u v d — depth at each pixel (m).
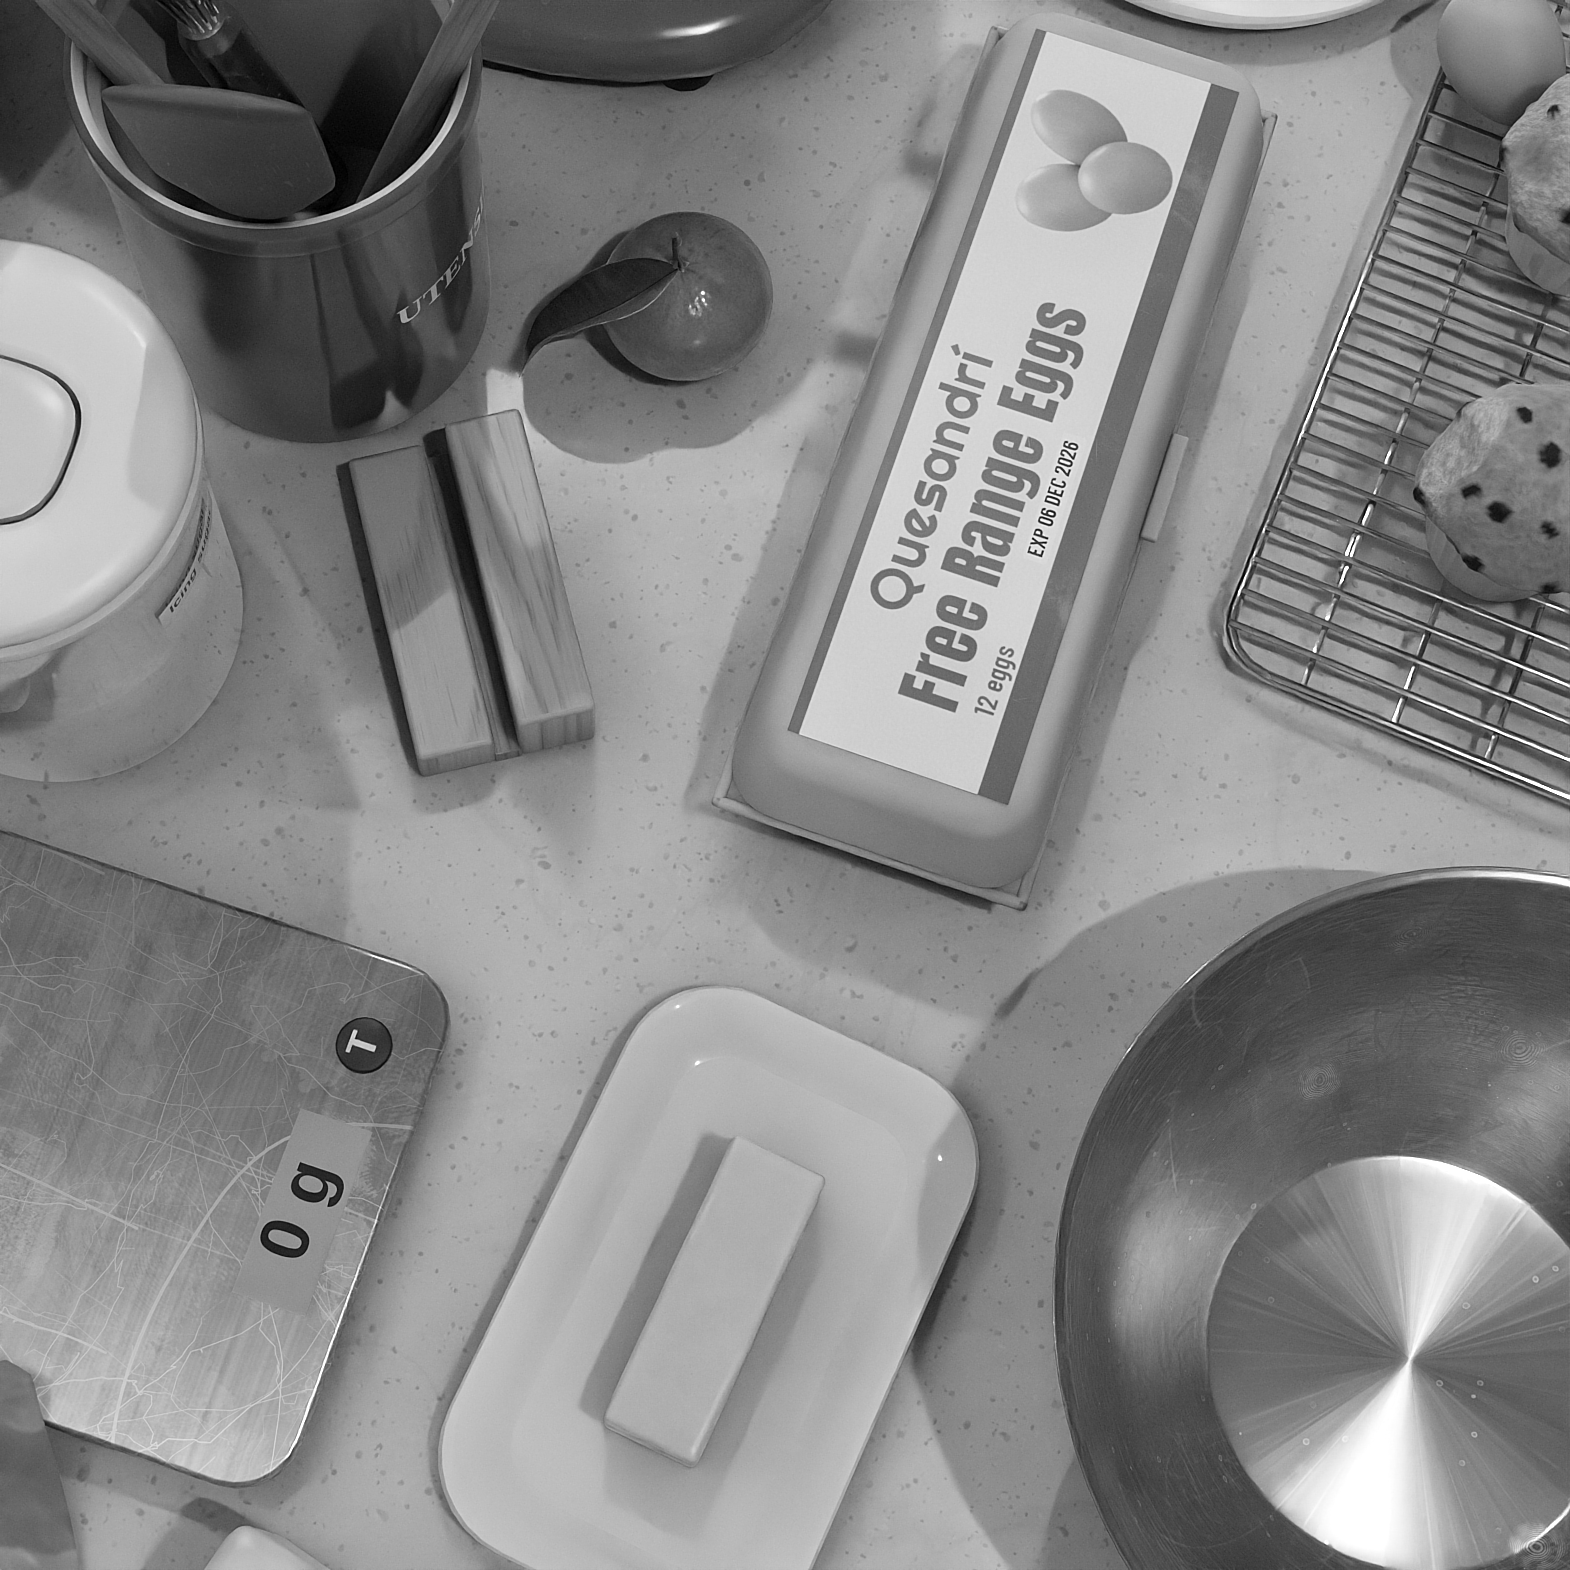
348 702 0.957
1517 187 0.952
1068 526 0.908
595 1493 0.871
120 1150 0.889
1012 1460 0.883
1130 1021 0.929
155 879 0.936
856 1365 0.882
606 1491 0.871
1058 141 0.952
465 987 0.927
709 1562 0.865
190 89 0.726
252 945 0.911
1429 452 0.921
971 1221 0.906
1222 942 0.938
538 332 0.983
